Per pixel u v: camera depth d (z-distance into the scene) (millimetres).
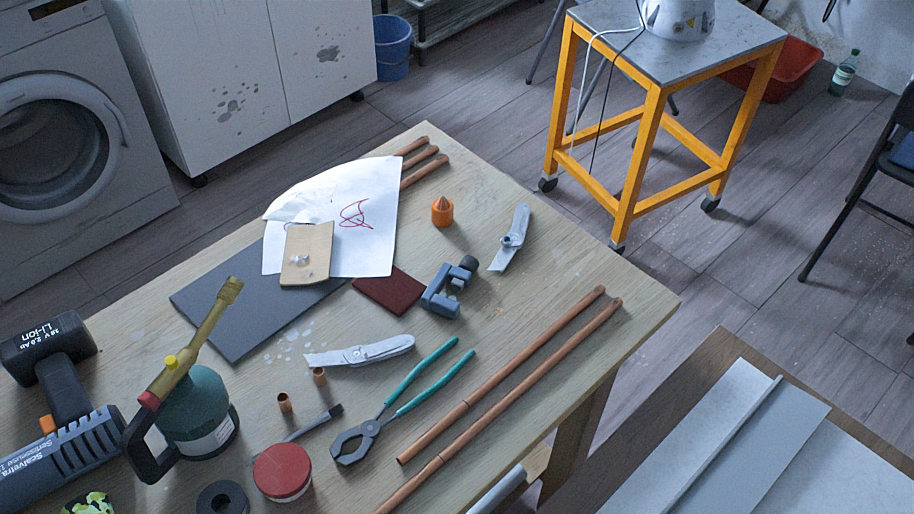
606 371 1035
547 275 1146
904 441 1905
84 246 2225
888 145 1967
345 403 994
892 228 2409
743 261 2304
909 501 983
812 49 2874
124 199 2229
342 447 952
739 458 1012
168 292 1112
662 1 1849
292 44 2337
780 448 1017
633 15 1957
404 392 1007
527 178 2535
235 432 955
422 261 1161
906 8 2705
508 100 2819
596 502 993
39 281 2180
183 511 893
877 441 1058
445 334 1071
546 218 1227
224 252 1167
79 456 887
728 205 2466
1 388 999
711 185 2358
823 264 2301
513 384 1018
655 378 2020
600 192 2202
